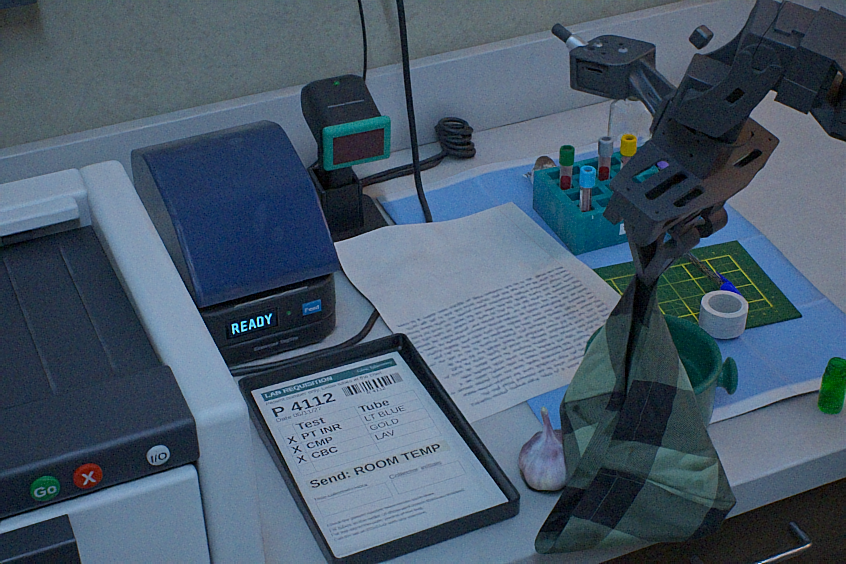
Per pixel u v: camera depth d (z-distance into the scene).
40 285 1.134
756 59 0.878
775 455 1.228
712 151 0.940
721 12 1.718
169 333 1.038
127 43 1.456
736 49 0.934
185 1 1.456
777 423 1.261
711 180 0.958
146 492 0.974
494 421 1.268
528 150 1.634
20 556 0.927
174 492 0.984
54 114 1.466
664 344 1.061
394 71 1.579
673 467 1.105
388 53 1.586
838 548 1.362
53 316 1.095
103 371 1.030
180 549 1.016
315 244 1.314
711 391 1.219
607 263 1.453
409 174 1.596
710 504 1.131
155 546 1.004
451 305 1.400
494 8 1.610
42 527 0.947
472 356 1.339
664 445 1.095
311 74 1.561
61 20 1.415
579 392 1.131
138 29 1.452
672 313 1.380
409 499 1.185
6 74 1.422
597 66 0.967
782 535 1.313
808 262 1.452
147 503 0.980
